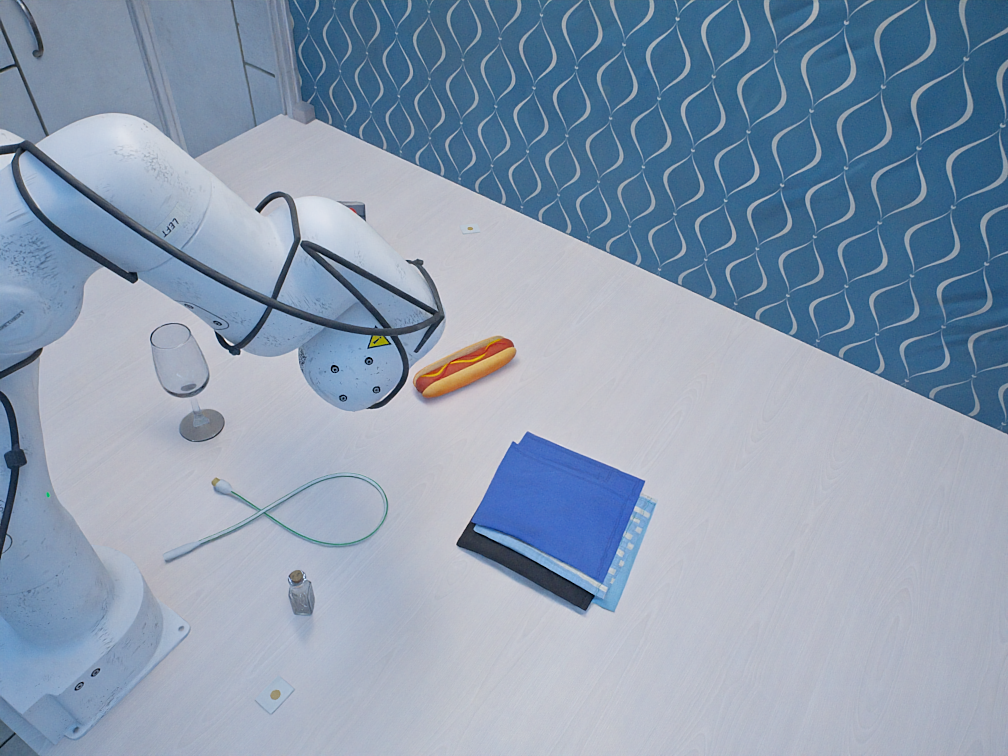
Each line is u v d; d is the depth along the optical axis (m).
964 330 0.969
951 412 1.040
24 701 0.634
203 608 0.776
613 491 0.897
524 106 1.135
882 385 1.064
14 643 0.664
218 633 0.760
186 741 0.693
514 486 0.883
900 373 1.054
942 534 0.907
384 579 0.812
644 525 0.881
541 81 1.093
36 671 0.651
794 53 0.884
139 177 0.419
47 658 0.658
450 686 0.743
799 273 1.048
